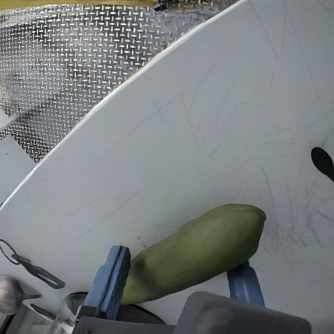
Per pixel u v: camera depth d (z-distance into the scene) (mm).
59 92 1229
